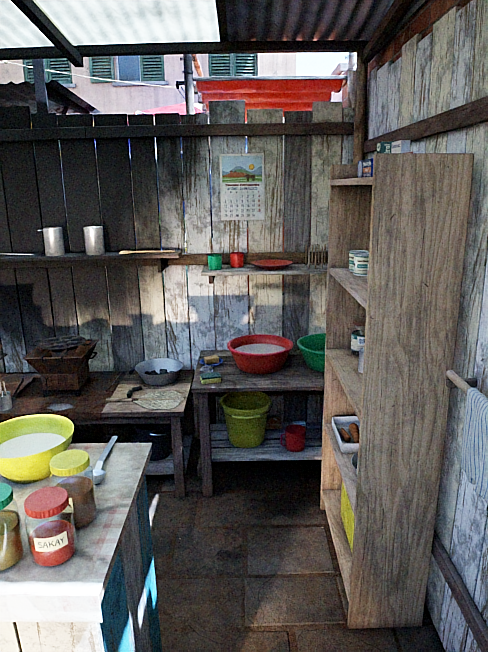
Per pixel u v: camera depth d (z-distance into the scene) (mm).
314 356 2473
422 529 1630
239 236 2741
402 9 1884
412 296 1411
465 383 1291
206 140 2600
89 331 2883
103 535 963
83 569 875
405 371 1474
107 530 978
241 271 2529
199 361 2703
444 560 1558
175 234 2734
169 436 2657
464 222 1354
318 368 2510
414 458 1556
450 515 1568
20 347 2906
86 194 2670
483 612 1336
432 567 1724
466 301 1440
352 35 2362
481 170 1326
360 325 2043
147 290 2819
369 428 1525
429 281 1399
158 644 1446
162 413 2380
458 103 1455
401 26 2057
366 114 2559
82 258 2588
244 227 2728
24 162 2619
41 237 2730
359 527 1625
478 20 1307
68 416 2376
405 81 1928
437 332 1441
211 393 2881
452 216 1350
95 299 2830
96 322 2868
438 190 1330
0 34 2262
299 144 2610
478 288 1362
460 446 1492
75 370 2507
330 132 2571
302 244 2756
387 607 1721
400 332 1440
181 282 2809
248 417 2529
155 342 2905
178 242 2746
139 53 2434
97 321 2866
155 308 2849
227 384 2383
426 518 1619
